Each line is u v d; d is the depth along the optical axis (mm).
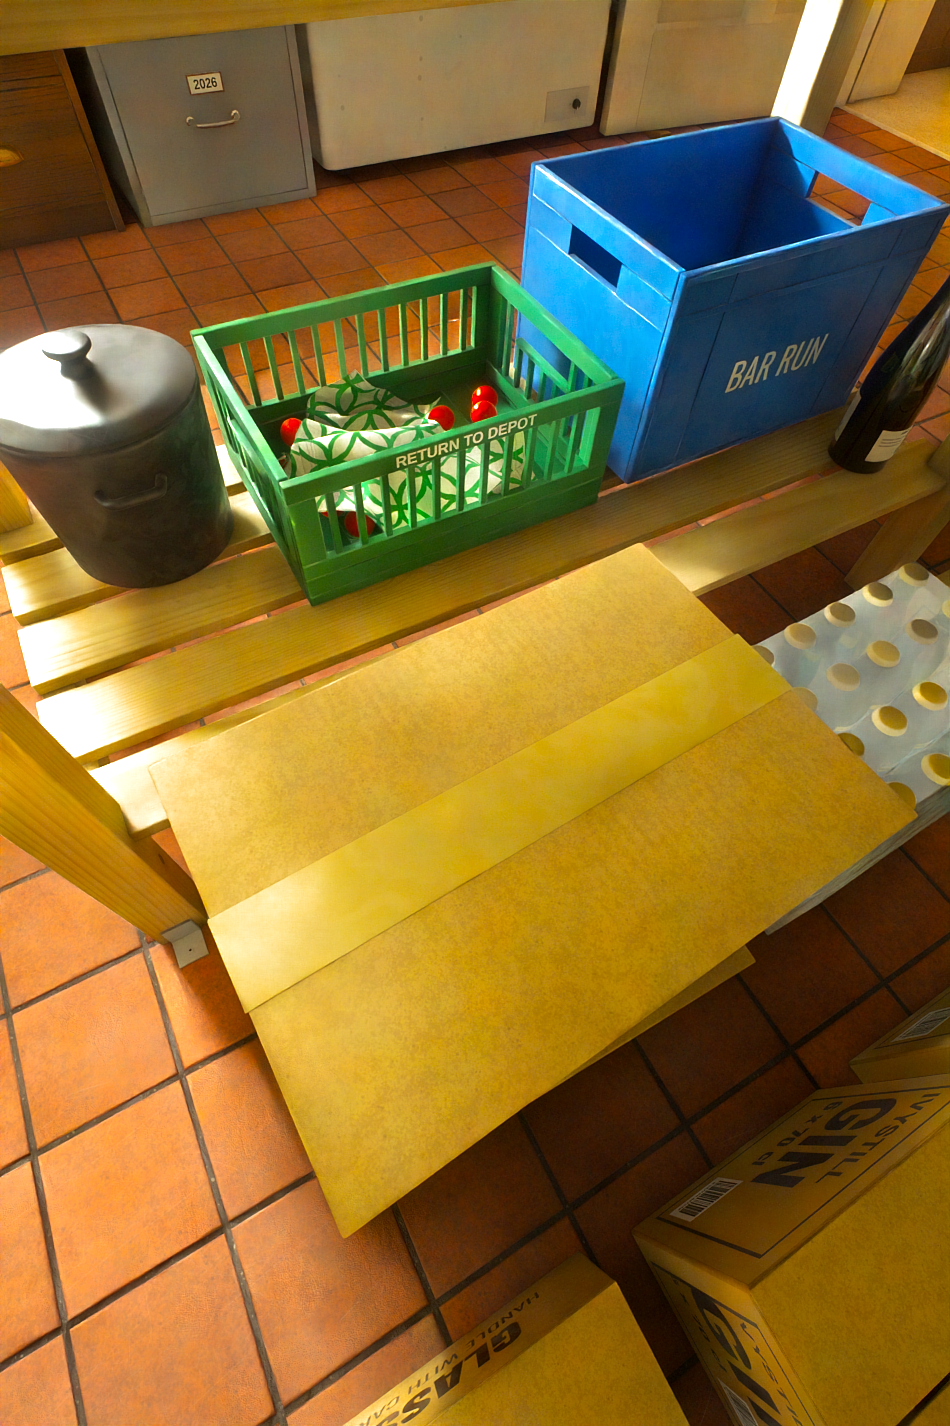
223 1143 703
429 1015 303
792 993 803
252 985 307
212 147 1677
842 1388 391
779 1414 461
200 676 725
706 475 933
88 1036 751
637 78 2060
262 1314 634
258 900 327
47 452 612
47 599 773
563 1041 300
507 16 1787
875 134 2272
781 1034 781
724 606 1125
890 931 847
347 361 1456
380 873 337
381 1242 665
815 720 395
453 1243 667
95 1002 770
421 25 1714
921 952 837
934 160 2172
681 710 395
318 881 333
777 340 822
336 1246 662
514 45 1845
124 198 1824
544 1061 295
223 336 785
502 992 310
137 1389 604
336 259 1688
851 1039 779
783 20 2092
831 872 346
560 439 892
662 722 390
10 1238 656
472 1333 620
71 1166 688
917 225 788
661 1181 700
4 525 820
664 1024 780
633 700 397
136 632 753
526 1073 293
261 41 1574
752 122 909
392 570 799
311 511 674
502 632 421
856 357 930
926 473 954
